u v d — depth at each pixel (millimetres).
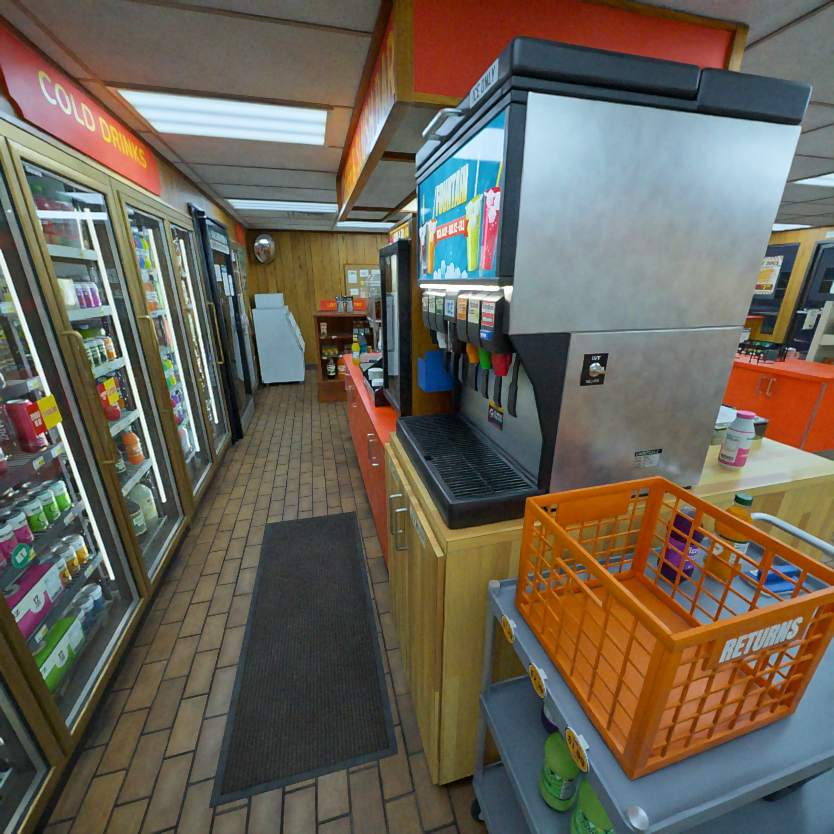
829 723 619
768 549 632
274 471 3264
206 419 2960
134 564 1704
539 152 647
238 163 2758
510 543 889
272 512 2683
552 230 698
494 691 1012
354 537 2410
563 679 689
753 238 815
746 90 700
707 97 686
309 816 1155
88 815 1159
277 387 5874
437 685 997
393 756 1301
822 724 618
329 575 2099
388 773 1256
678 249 777
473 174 779
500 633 986
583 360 808
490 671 952
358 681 1541
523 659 727
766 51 1427
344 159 2602
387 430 1793
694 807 504
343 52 1426
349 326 5444
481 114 706
